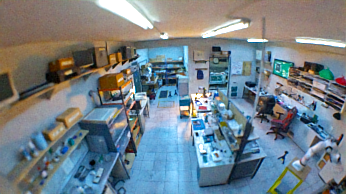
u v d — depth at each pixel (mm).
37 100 1088
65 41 1548
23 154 708
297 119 2599
